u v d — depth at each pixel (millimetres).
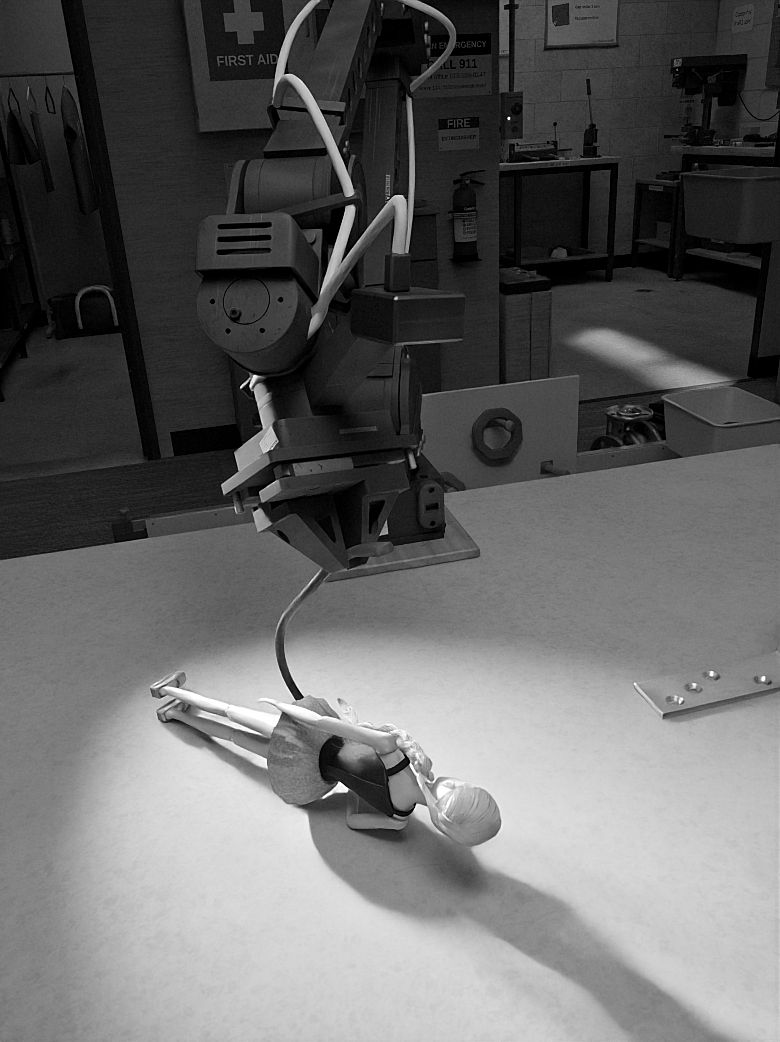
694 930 462
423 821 544
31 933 483
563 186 6543
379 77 854
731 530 889
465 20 3081
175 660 725
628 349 4578
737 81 6186
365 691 671
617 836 524
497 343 3592
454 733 620
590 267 6848
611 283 6323
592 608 765
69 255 5891
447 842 527
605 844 519
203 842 538
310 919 481
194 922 484
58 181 5701
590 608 765
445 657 708
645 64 6338
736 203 1753
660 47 6317
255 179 528
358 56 671
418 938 466
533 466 2123
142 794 580
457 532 894
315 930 474
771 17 5813
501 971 446
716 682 649
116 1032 427
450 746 607
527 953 455
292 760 527
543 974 443
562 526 919
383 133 846
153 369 3289
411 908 484
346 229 494
